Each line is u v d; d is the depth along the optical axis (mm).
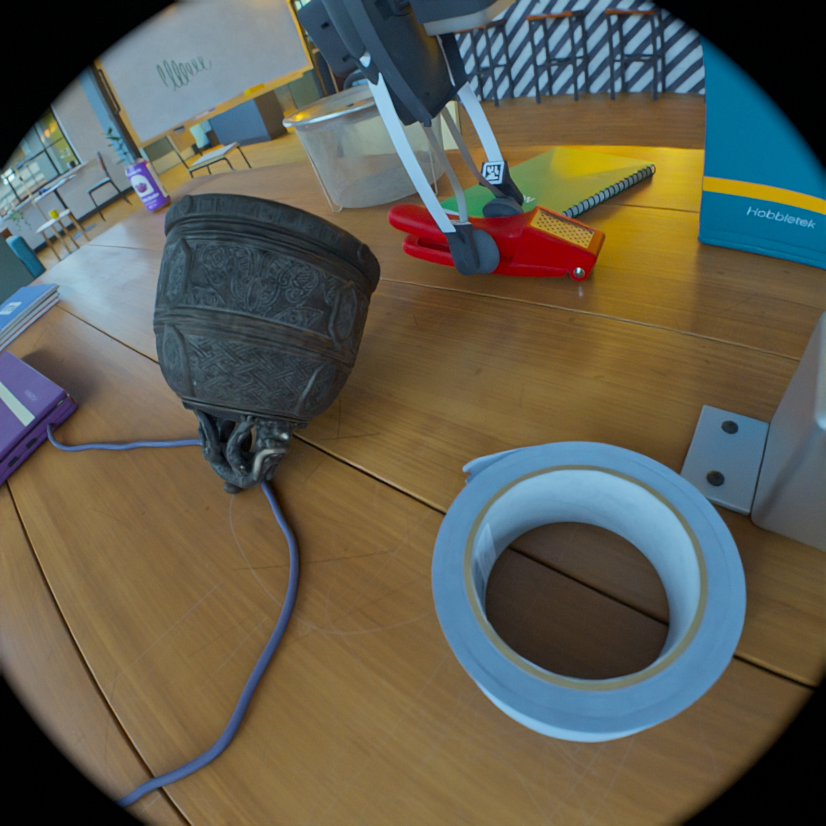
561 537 201
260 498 265
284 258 211
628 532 186
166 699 191
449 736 157
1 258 1477
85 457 347
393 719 166
